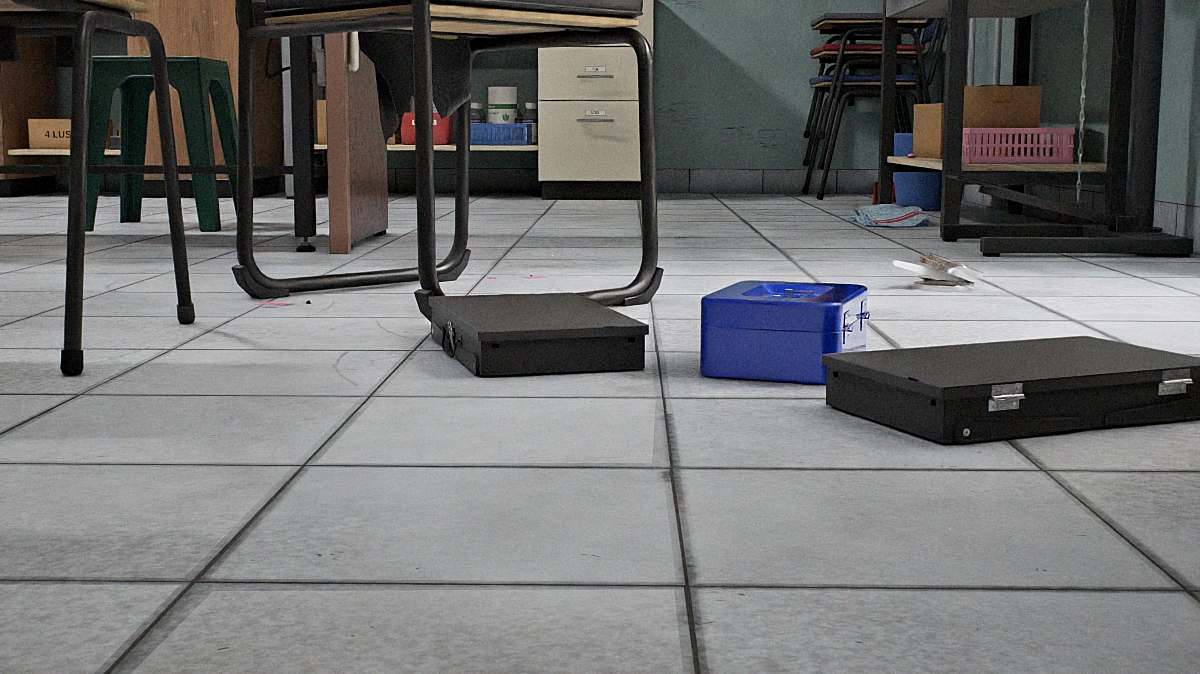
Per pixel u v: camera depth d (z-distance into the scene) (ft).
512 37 7.892
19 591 2.793
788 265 9.309
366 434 4.213
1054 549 3.081
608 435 4.205
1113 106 11.596
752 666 2.412
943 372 4.272
